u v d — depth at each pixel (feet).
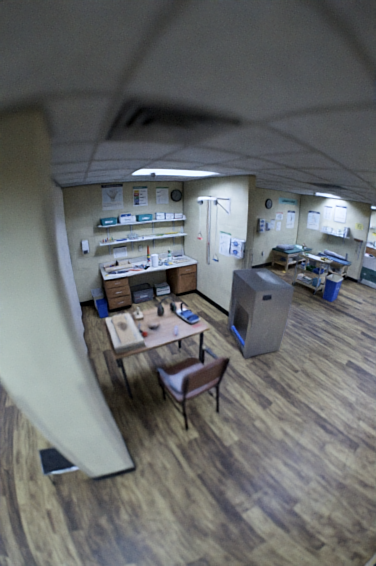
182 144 3.989
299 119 2.052
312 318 11.893
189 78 1.384
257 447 5.027
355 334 9.859
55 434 2.728
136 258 14.370
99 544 1.816
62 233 8.611
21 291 1.942
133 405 6.697
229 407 6.655
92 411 2.961
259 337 8.757
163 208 14.150
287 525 2.338
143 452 4.961
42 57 0.643
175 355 9.397
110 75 1.187
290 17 0.414
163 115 2.282
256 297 7.901
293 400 6.605
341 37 0.411
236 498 3.487
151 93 1.666
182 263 14.131
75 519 2.382
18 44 0.383
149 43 0.807
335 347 9.117
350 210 16.242
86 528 2.209
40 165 1.782
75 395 2.717
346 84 0.933
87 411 2.925
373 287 15.961
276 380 7.683
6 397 5.758
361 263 16.348
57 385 2.512
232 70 1.201
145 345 6.440
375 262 15.418
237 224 10.317
